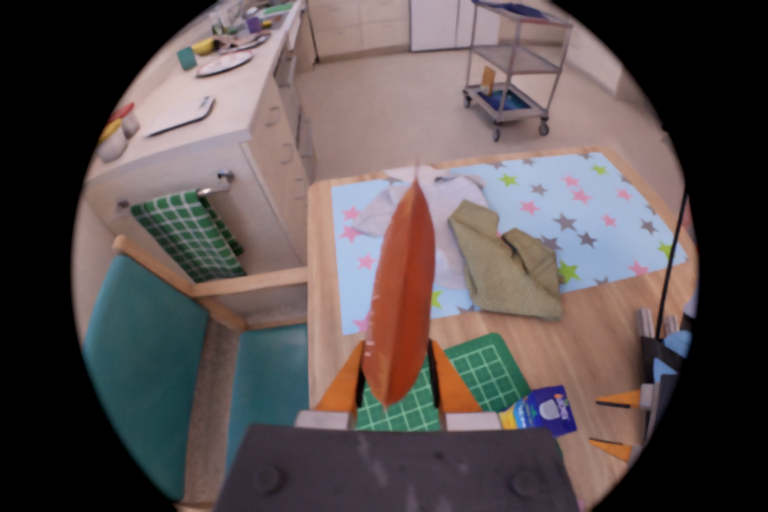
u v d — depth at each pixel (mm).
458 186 632
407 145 2138
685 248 537
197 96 856
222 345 1293
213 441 1047
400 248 90
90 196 686
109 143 629
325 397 100
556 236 578
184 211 729
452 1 2928
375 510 52
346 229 628
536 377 422
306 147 1708
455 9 3012
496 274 490
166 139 688
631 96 2511
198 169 723
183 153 676
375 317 93
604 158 732
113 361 418
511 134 2161
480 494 53
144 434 432
